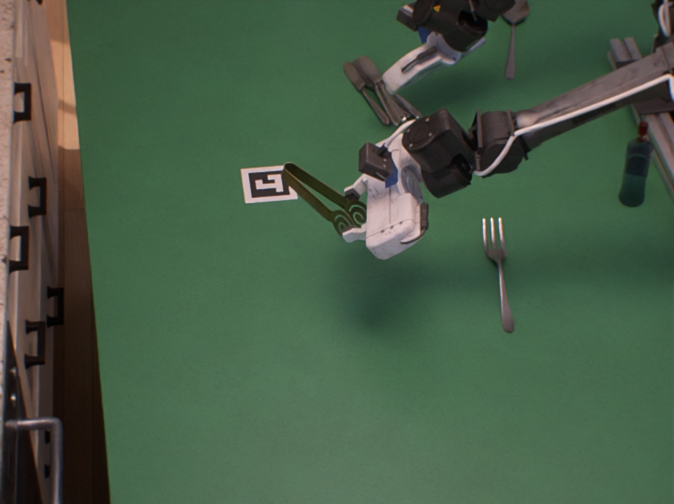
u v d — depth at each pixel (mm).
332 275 2574
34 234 3028
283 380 2421
